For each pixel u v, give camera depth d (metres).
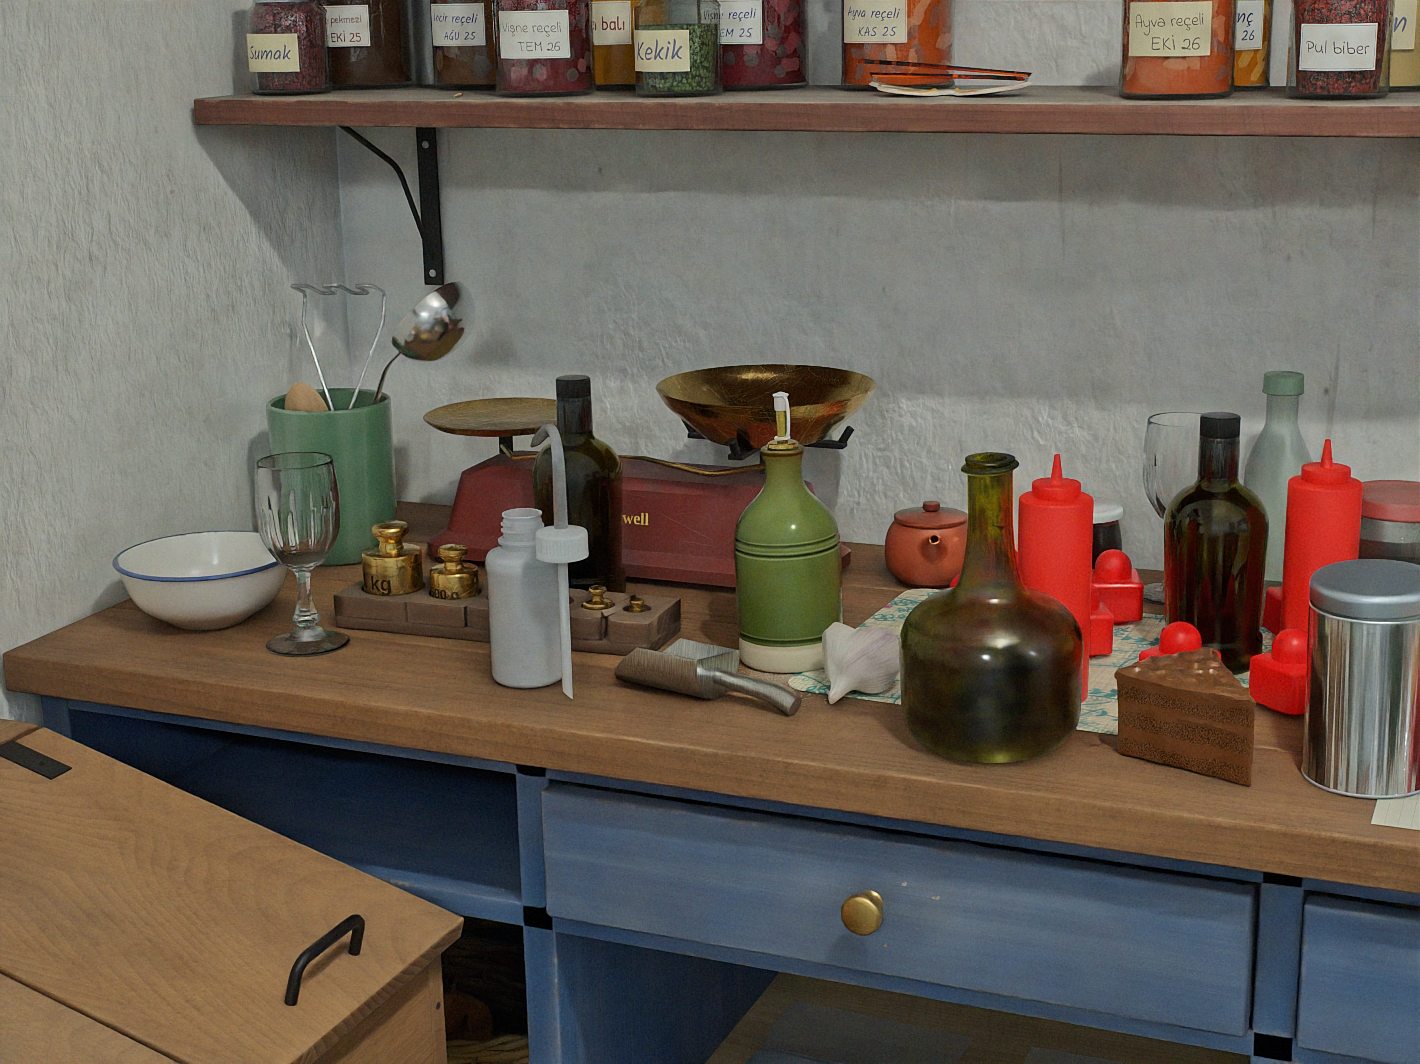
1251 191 1.791
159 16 1.856
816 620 1.622
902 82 1.769
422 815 1.805
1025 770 1.428
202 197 1.937
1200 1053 1.949
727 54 1.818
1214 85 1.581
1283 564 1.588
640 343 2.060
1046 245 1.874
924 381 1.952
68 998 1.355
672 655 1.564
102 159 1.802
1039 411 1.915
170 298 1.905
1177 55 1.566
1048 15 1.822
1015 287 1.895
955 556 1.833
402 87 2.019
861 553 1.972
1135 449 1.888
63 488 1.792
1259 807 1.358
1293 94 1.629
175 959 1.421
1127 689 1.434
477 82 1.927
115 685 1.685
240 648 1.726
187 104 1.904
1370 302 1.774
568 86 1.794
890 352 1.958
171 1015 1.363
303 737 1.673
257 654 1.709
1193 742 1.409
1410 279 1.757
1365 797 1.366
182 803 1.609
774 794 1.467
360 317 2.182
